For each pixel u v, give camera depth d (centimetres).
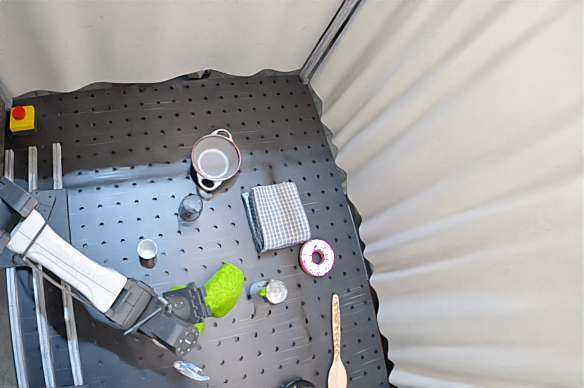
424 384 69.8
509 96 46.6
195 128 105.2
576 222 36.4
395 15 73.2
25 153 94.2
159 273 87.7
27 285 81.6
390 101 81.6
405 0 68.9
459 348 61.2
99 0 74.6
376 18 80.1
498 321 50.8
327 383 81.9
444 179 66.3
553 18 35.4
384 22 78.2
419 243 73.6
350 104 97.0
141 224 91.7
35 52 85.1
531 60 40.8
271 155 104.3
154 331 52.2
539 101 41.6
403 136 77.0
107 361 77.8
